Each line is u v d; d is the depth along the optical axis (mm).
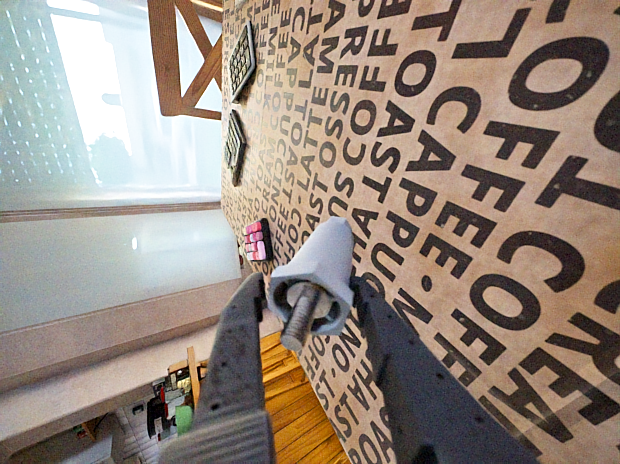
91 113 1369
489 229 139
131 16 1258
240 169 563
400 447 54
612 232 101
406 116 178
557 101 111
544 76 113
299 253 101
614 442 106
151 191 1746
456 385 55
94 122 1396
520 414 136
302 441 1495
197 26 870
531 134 119
